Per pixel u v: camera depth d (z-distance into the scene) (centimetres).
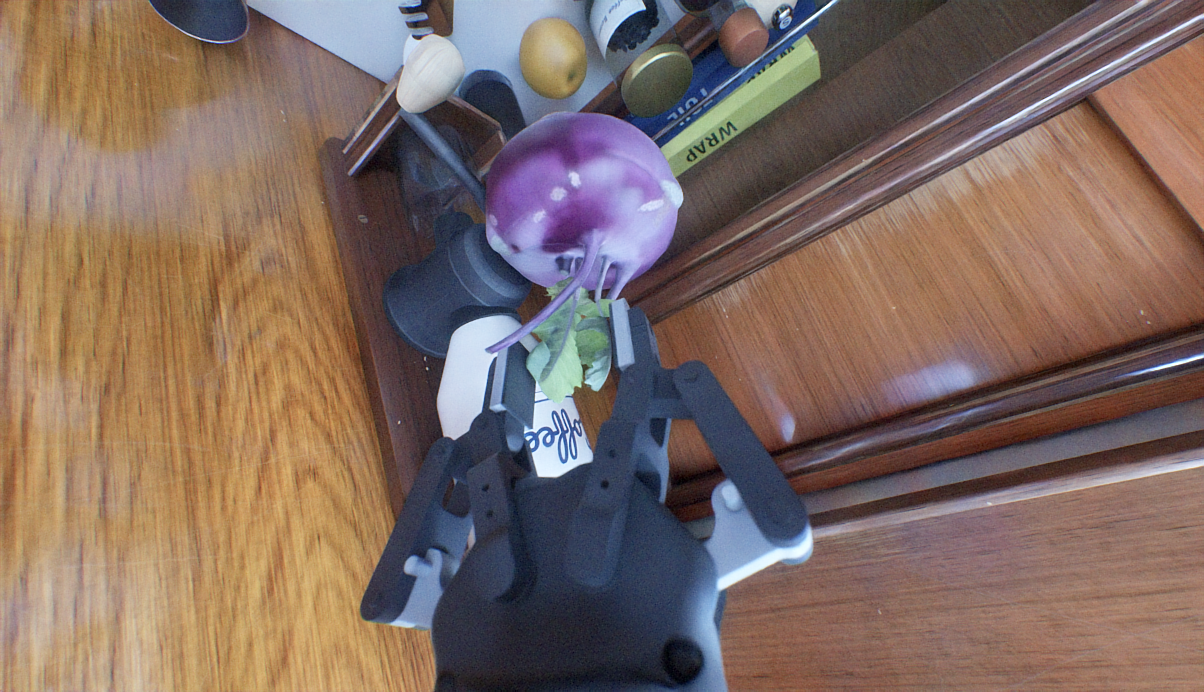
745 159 71.2
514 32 41.8
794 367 41.9
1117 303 30.5
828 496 36.2
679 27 46.8
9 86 19.8
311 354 25.4
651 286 46.2
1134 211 30.2
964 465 31.4
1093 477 23.0
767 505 10.0
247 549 19.5
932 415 32.8
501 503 12.4
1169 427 24.9
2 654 13.8
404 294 29.2
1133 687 19.2
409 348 29.5
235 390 21.7
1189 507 20.6
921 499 27.7
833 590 28.0
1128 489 22.1
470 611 11.4
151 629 16.4
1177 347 26.4
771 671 27.9
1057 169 32.4
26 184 18.8
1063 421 29.9
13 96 19.7
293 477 22.1
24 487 15.4
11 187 18.4
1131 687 19.2
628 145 17.6
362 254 29.7
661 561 10.3
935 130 34.2
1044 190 32.7
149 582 16.8
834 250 40.3
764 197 69.4
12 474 15.4
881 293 38.2
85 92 22.0
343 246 29.5
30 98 20.2
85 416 17.3
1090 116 31.5
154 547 17.3
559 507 12.3
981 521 25.1
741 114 56.1
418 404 28.2
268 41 32.8
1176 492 21.1
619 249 19.9
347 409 25.8
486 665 10.4
